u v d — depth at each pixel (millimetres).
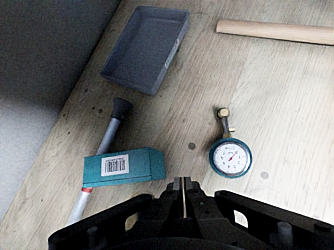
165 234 63
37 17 310
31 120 357
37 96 353
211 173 263
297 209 221
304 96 258
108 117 352
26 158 373
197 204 79
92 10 403
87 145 347
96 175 236
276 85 274
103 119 355
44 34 329
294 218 69
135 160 226
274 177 238
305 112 251
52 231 312
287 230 63
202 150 278
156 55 361
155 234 55
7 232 340
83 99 388
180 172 277
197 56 334
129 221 277
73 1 358
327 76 257
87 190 292
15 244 327
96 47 428
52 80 371
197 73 323
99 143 340
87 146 346
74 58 401
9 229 341
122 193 295
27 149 369
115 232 85
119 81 334
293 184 230
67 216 313
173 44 322
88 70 412
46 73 355
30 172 369
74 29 379
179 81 329
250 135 263
